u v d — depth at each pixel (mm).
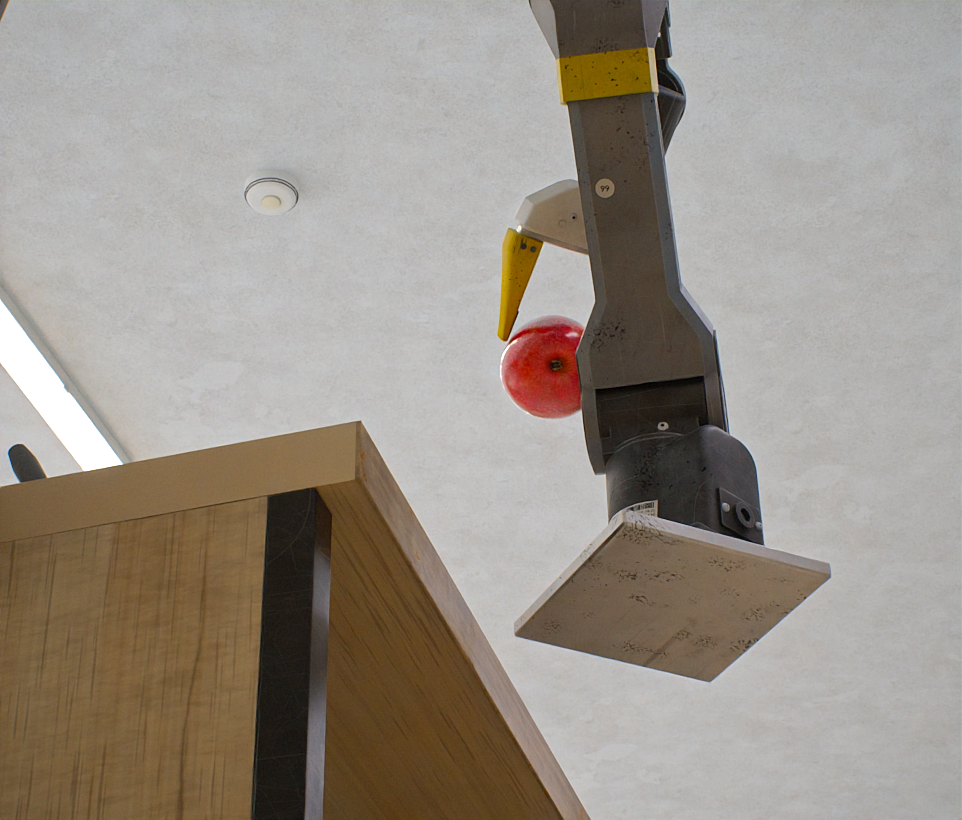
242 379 4957
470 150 4363
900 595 5751
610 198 1268
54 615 1072
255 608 1041
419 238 4575
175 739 1011
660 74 1603
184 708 1020
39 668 1057
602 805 6716
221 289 4700
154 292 4705
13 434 5115
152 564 1073
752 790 6649
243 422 5090
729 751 6443
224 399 5017
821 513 5432
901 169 4426
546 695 6155
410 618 1174
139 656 1044
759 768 6533
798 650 5974
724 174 4430
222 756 999
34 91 4213
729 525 1214
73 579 1082
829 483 5327
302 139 4330
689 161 4398
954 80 4225
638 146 1259
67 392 4915
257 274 4661
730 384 4999
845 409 5083
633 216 1269
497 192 4464
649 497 1246
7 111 4255
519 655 5974
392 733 1278
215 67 4168
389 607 1165
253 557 1058
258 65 4166
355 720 1265
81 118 4274
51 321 4779
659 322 1282
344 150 4358
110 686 1039
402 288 4706
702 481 1225
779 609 1241
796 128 4326
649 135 1259
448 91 4229
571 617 1245
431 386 4988
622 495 1259
